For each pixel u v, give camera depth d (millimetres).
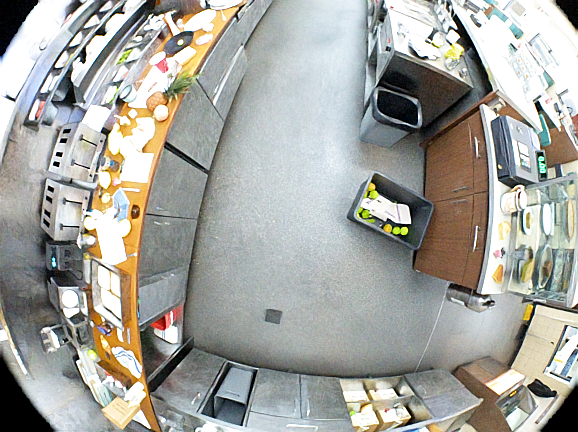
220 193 1681
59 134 571
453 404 744
